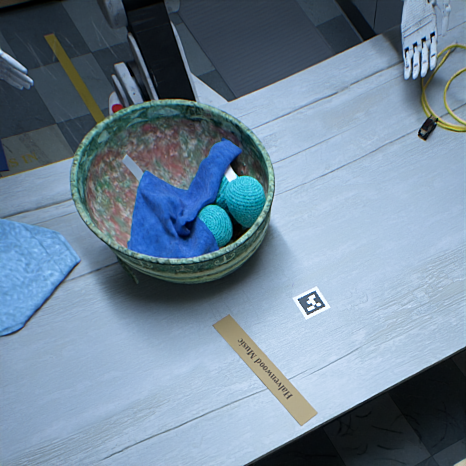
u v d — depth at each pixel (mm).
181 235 1027
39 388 988
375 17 2212
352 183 1192
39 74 2327
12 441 949
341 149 1227
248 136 1021
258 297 1076
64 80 2324
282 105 1271
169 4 1390
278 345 1034
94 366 1007
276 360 1021
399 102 1278
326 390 997
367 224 1151
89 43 2402
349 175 1200
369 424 1777
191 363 1014
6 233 1102
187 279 971
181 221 996
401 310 1069
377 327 1053
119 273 1089
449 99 1281
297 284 1090
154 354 1020
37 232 1105
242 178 998
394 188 1188
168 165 1125
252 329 1047
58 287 1072
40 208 1141
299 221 1151
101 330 1038
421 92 1289
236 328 1045
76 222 1132
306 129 1246
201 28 2454
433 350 1034
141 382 997
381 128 1250
